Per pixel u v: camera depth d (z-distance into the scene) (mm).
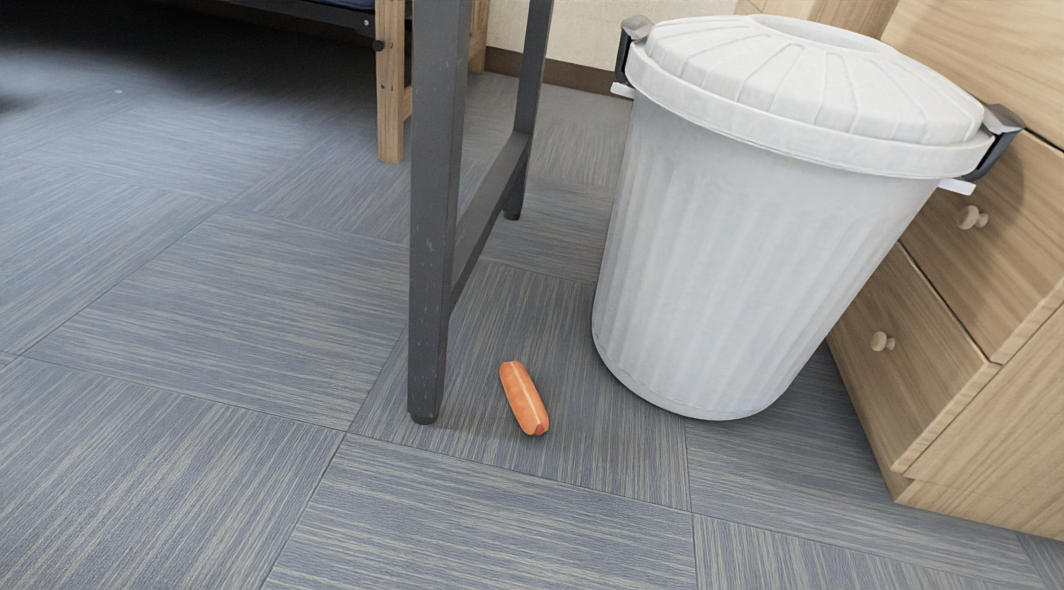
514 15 2161
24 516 632
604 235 1353
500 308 1065
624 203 809
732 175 634
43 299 903
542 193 1483
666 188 706
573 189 1531
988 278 697
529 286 1137
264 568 627
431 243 625
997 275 684
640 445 850
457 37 491
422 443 793
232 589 605
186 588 599
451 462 775
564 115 2010
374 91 1908
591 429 861
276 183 1312
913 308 829
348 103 1784
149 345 860
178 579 605
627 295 838
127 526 641
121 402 771
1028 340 642
